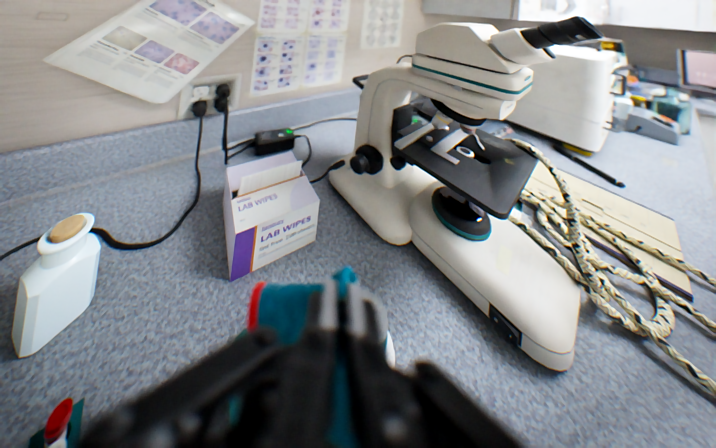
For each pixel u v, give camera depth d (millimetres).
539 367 224
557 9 888
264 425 65
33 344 211
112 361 210
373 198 374
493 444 56
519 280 262
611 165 549
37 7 379
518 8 679
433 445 61
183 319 241
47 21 386
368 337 80
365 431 57
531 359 229
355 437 67
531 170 310
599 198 436
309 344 77
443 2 874
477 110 301
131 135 435
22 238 307
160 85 458
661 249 345
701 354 240
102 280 269
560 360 217
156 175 429
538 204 394
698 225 397
